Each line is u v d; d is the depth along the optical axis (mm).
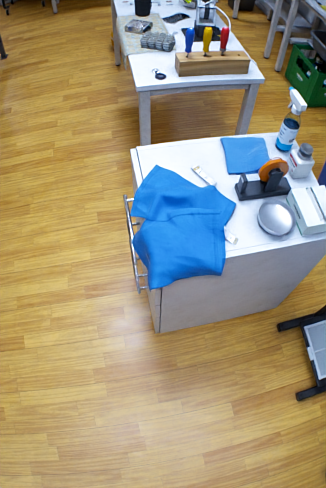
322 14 1666
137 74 1202
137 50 1280
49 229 1782
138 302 1615
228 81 1212
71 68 2461
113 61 2501
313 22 2299
